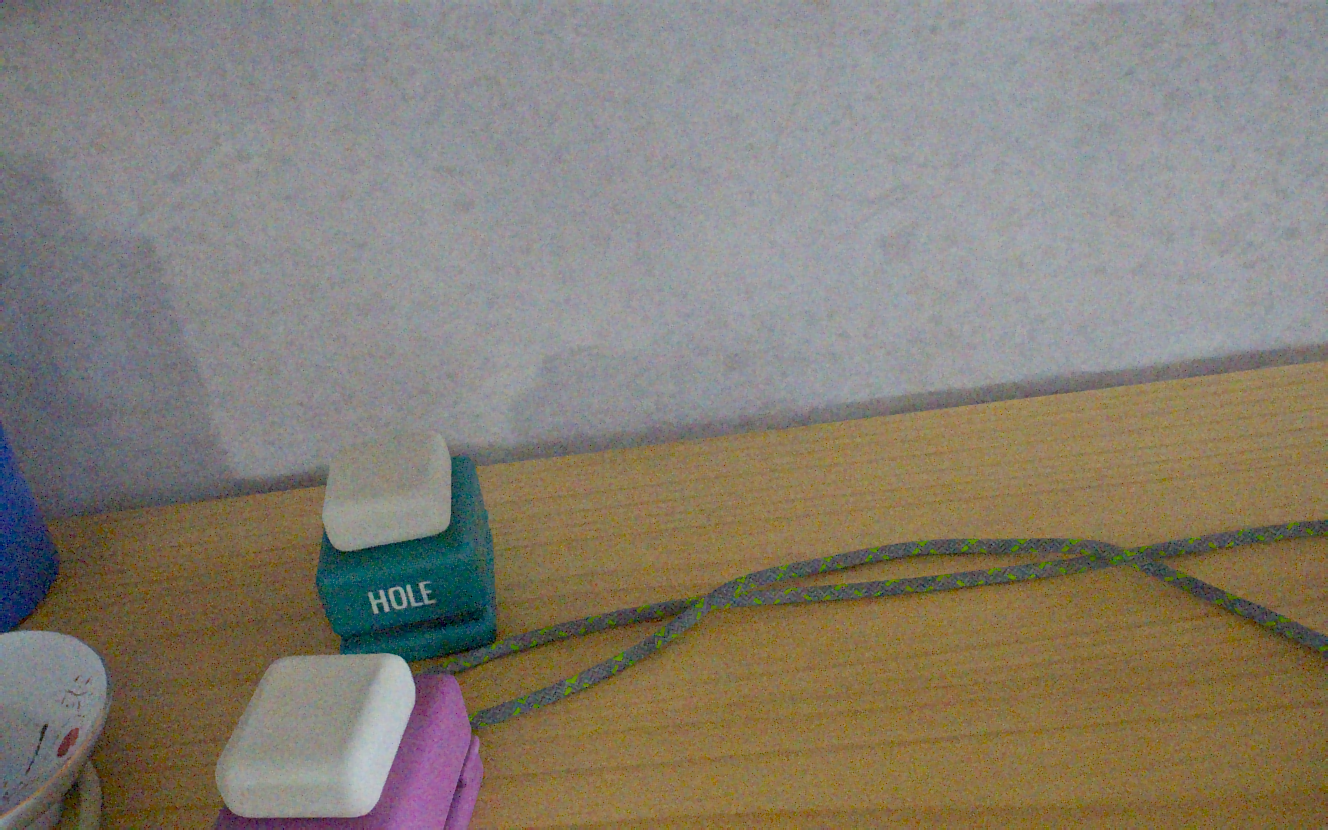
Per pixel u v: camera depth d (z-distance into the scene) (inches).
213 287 15.74
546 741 11.78
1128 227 15.73
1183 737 10.85
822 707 11.71
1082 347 16.63
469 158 14.96
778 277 15.93
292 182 15.05
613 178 15.15
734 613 13.03
